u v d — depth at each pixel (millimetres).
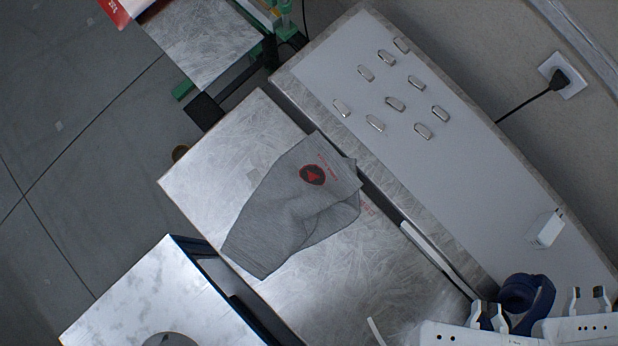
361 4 942
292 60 916
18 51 1749
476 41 873
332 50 917
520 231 848
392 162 874
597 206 893
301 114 913
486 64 904
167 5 965
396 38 913
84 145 1664
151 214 1616
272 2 780
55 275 1568
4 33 1770
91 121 1683
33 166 1649
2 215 1609
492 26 793
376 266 841
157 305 885
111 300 886
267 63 1575
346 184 859
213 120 1531
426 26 984
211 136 886
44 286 1558
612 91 629
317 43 923
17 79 1722
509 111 959
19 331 1519
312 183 837
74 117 1686
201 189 867
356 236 851
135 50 1738
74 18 1774
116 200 1625
